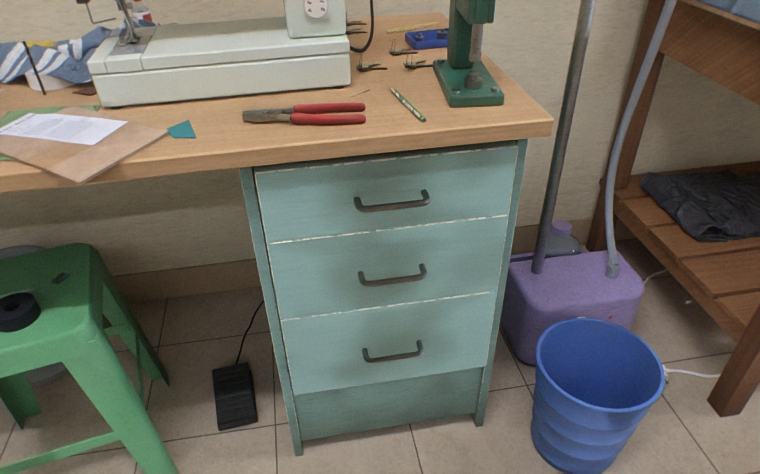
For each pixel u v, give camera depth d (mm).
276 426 1245
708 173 1577
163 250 1514
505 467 1148
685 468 1133
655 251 1402
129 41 857
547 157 1538
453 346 1026
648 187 1521
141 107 832
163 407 1295
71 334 861
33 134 753
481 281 938
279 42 824
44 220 1401
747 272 1258
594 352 1161
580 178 1601
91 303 917
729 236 1359
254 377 1360
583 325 1133
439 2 1241
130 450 1023
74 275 972
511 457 1166
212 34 870
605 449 1046
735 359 1159
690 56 1195
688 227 1370
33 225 1404
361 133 736
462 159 789
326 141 723
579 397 1235
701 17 1150
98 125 772
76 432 1246
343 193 790
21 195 1351
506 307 1394
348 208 807
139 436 1014
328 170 764
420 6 1239
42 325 873
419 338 998
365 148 737
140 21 1075
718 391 1221
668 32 1254
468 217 852
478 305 972
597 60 1388
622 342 1112
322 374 1013
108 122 780
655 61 1338
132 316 1196
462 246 885
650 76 1360
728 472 1123
